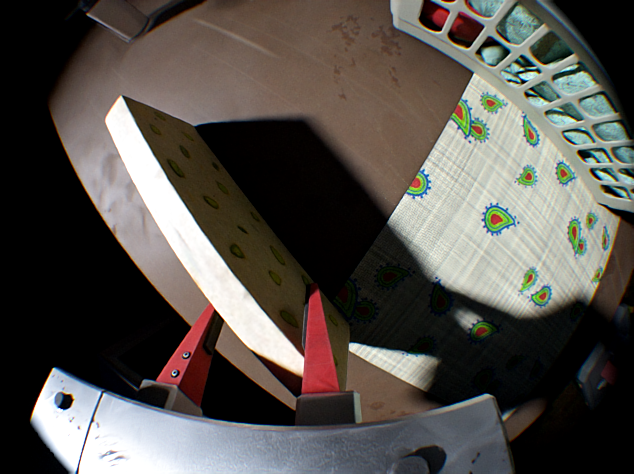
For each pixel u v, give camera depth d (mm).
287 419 1159
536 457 986
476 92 134
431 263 152
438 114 143
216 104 161
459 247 148
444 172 145
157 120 114
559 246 135
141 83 167
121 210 181
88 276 1262
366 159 153
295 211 162
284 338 91
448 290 152
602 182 96
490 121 135
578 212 129
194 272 94
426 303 155
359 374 169
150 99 167
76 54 178
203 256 93
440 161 144
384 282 157
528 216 138
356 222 158
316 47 147
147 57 164
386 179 152
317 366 72
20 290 1544
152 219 177
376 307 160
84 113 181
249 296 92
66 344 1454
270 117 157
